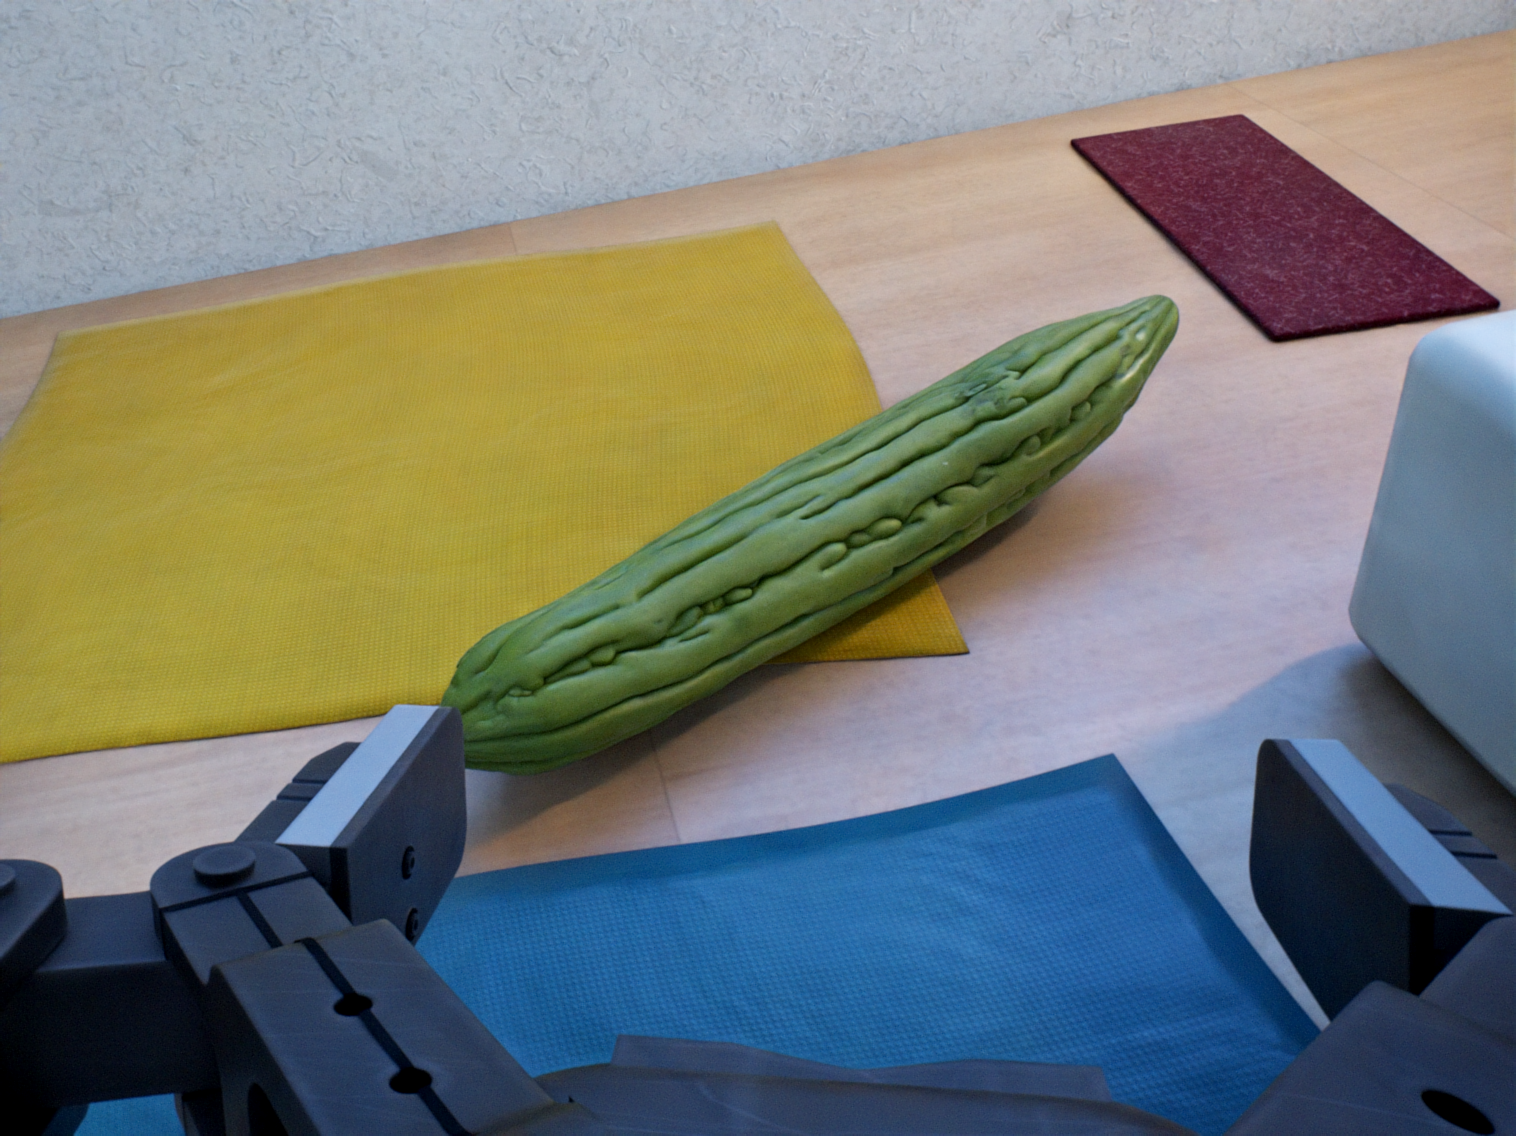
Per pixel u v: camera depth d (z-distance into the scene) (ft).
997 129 1.594
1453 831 0.388
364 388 1.284
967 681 0.840
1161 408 1.058
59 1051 0.336
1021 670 0.841
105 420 1.306
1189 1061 0.606
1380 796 0.388
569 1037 0.667
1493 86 1.487
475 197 1.596
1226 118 1.498
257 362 1.365
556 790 0.815
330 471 1.164
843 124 1.609
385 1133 0.229
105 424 1.299
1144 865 0.701
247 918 0.332
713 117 1.579
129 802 0.860
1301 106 1.517
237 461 1.203
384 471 1.150
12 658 1.005
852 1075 0.272
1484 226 1.222
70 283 1.589
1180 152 1.440
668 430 1.136
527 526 1.049
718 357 1.228
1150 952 0.656
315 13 1.438
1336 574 0.868
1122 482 0.986
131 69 1.446
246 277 1.561
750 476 1.059
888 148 1.597
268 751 0.882
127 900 0.370
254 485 1.164
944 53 1.573
